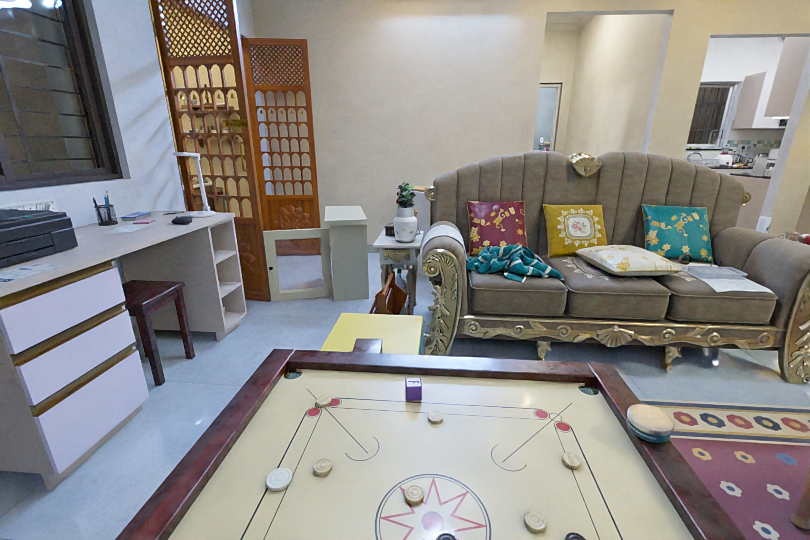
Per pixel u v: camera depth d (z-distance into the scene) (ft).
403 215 7.620
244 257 9.127
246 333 7.856
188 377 6.364
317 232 9.094
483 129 12.226
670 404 5.736
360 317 5.613
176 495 1.871
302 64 11.560
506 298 6.287
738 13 10.744
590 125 16.763
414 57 11.738
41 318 3.967
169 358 6.925
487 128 12.207
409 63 11.801
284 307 9.120
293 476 2.060
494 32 11.361
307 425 2.435
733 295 6.000
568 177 8.006
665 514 1.858
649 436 2.214
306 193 13.335
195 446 2.175
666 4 10.811
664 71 11.327
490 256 6.805
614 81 14.520
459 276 6.150
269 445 2.271
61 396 4.269
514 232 7.676
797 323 5.983
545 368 2.956
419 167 12.754
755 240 6.759
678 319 6.167
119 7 6.962
